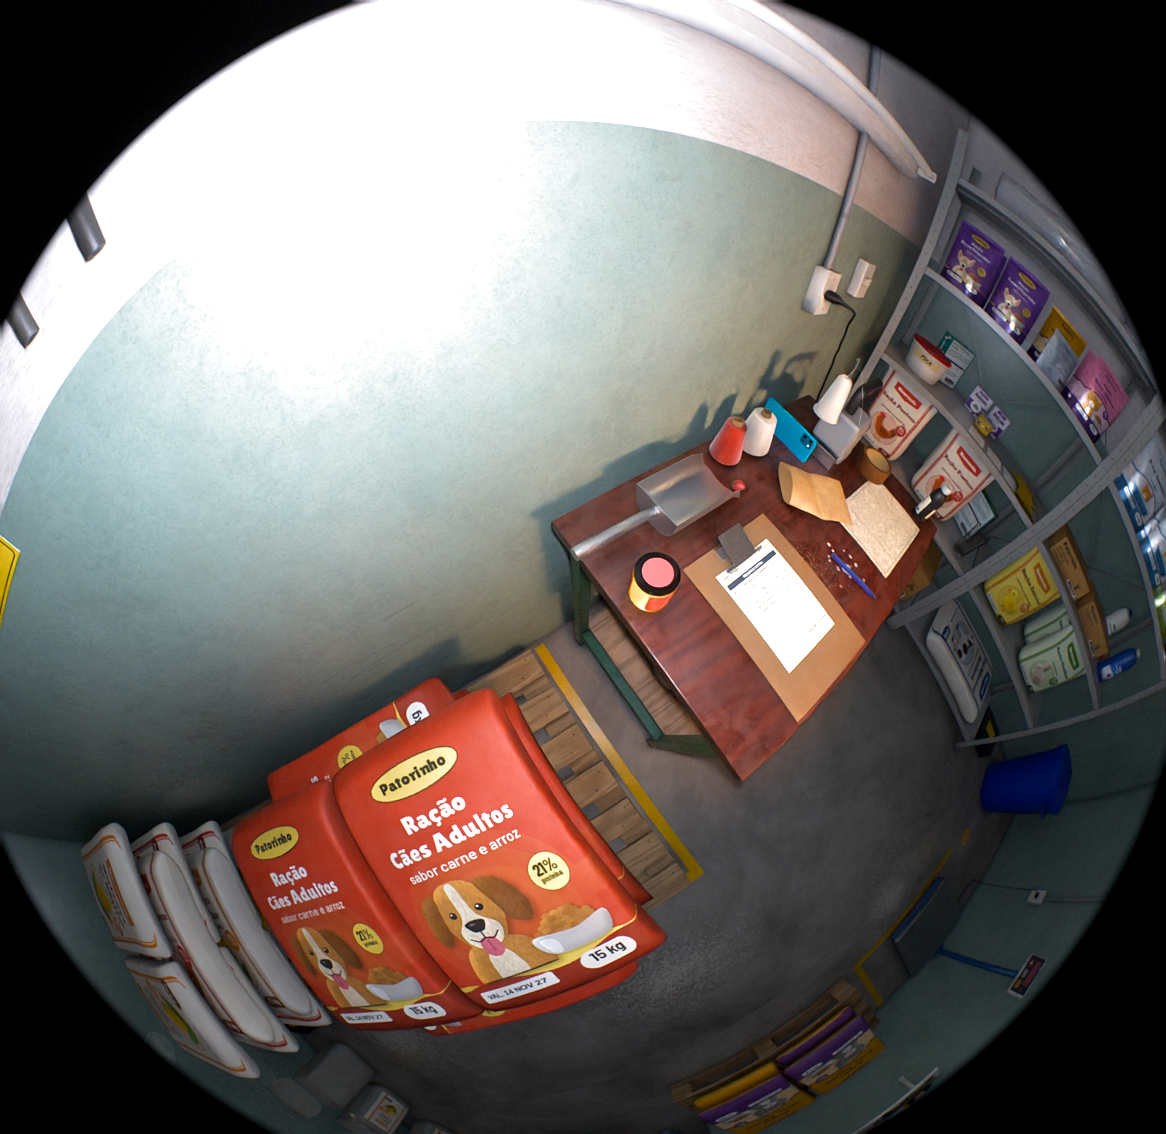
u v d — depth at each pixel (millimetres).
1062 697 485
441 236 209
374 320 248
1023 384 401
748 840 1028
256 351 192
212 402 193
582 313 369
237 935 418
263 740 709
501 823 584
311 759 734
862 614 551
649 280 361
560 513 741
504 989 416
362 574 529
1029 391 387
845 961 662
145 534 208
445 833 573
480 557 701
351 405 308
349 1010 328
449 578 694
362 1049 477
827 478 670
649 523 640
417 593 668
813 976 666
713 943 849
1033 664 559
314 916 457
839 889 863
